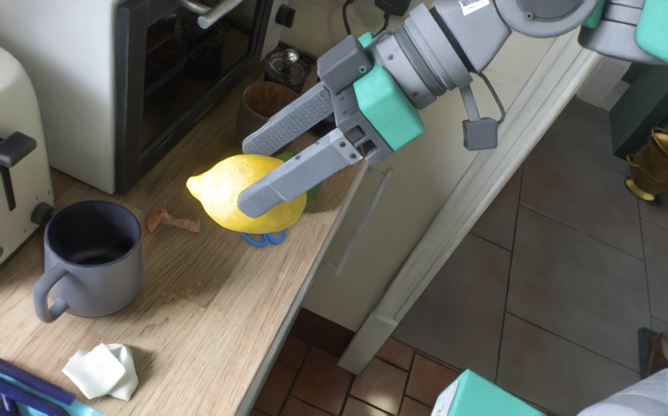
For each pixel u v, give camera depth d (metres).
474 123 0.419
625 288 2.160
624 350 1.927
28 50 0.498
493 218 2.225
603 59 3.039
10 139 0.430
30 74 0.518
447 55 0.370
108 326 0.516
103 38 0.460
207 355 0.525
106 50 0.468
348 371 1.563
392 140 0.384
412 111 0.374
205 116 0.728
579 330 1.932
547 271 2.097
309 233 0.669
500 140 0.936
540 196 2.423
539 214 2.330
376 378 1.574
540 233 2.243
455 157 1.004
